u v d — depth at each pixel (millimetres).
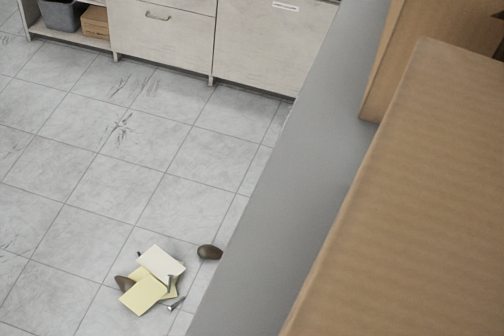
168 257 2278
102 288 2238
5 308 2150
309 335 219
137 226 2406
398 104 290
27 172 2509
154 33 2632
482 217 255
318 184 472
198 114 2764
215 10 2405
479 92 299
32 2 2815
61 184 2489
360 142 500
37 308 2164
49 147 2593
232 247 435
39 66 2871
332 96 527
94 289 2233
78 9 2793
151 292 2198
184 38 2606
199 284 2283
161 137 2672
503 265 242
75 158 2571
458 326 224
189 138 2680
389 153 271
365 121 514
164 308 2214
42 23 2915
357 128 509
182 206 2477
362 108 501
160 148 2637
